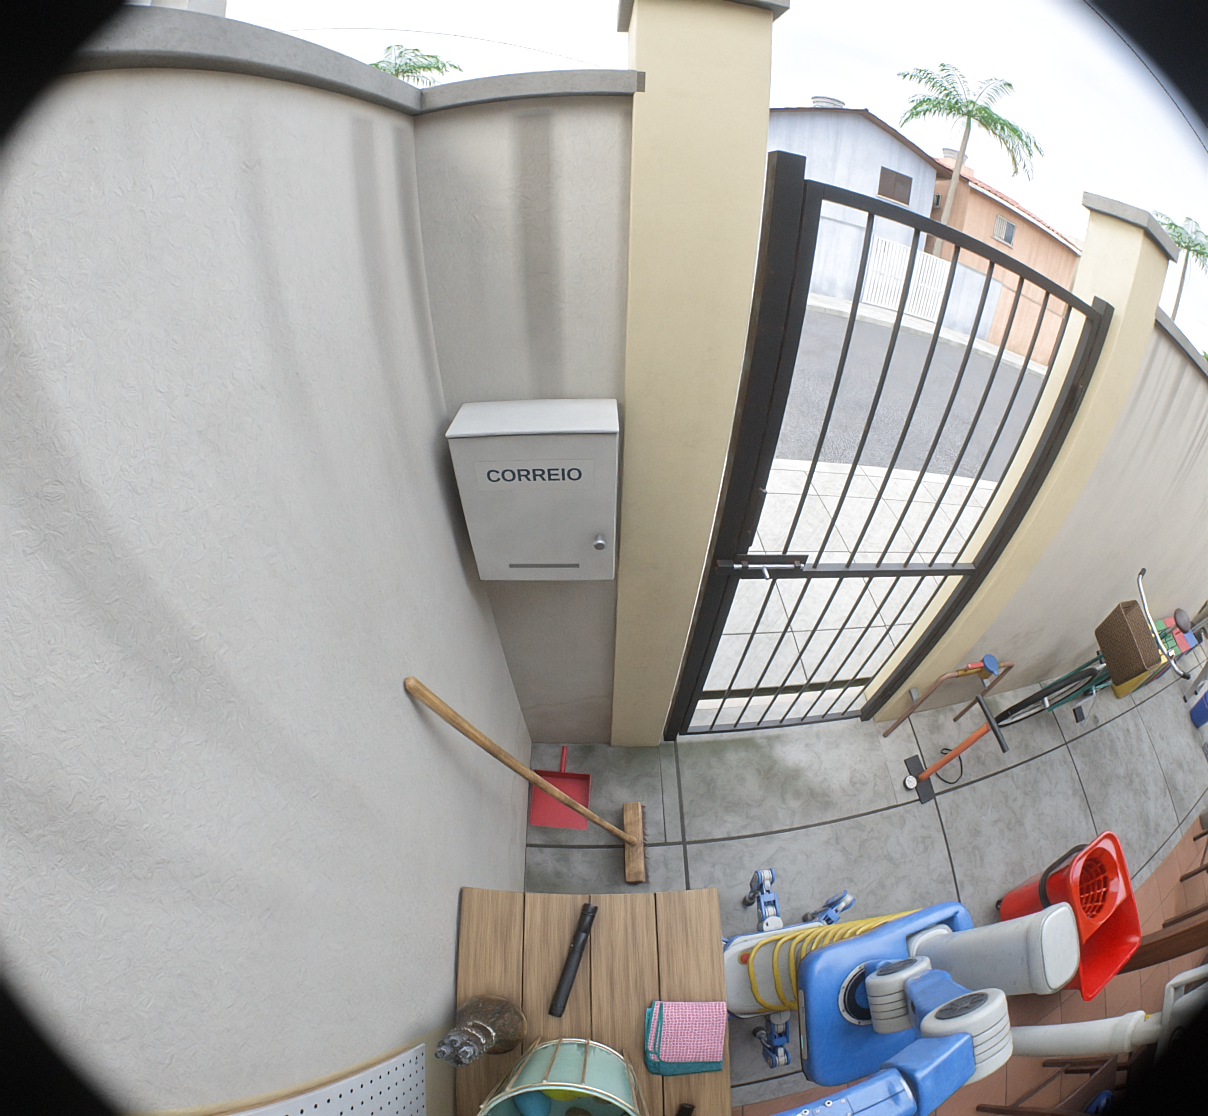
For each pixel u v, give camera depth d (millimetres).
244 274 229
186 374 198
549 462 742
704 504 935
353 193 343
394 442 576
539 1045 447
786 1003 779
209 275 191
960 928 503
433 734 708
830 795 1608
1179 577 1272
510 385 762
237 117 138
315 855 322
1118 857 673
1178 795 992
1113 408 658
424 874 574
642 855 1379
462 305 650
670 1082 425
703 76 371
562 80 379
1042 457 827
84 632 127
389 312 506
